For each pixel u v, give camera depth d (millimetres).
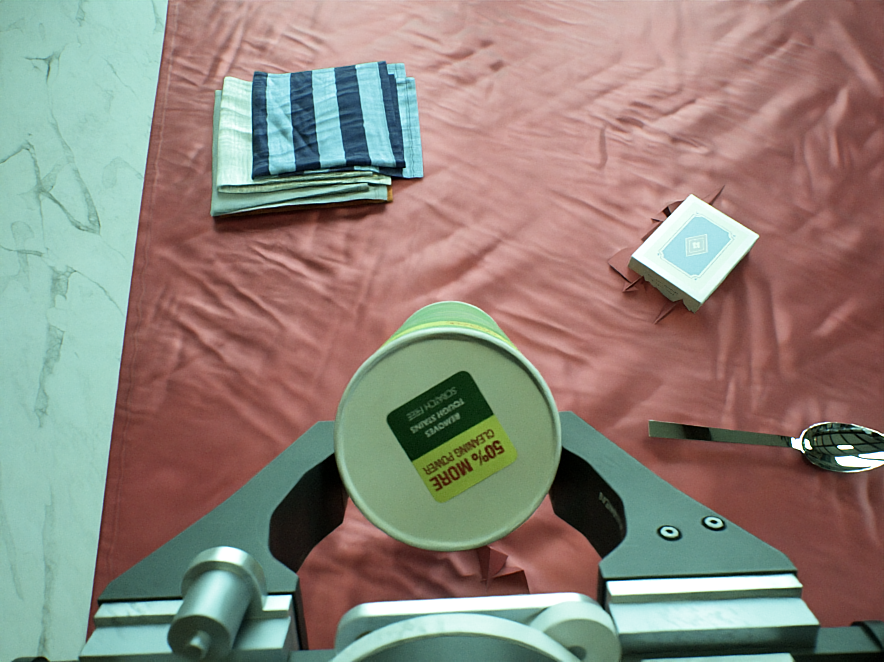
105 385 534
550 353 541
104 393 530
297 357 543
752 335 546
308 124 652
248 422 515
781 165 638
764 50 721
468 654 100
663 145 654
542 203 619
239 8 773
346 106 664
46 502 487
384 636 107
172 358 544
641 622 128
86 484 493
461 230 605
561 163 644
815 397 517
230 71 718
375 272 583
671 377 528
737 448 498
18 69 727
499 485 188
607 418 512
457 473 188
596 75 706
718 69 707
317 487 185
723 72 705
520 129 668
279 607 132
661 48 726
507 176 637
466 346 185
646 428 507
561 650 109
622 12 758
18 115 691
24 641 441
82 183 642
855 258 583
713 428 493
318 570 459
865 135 656
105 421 518
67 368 542
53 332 559
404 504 189
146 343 551
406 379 186
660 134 661
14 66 729
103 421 518
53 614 449
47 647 439
